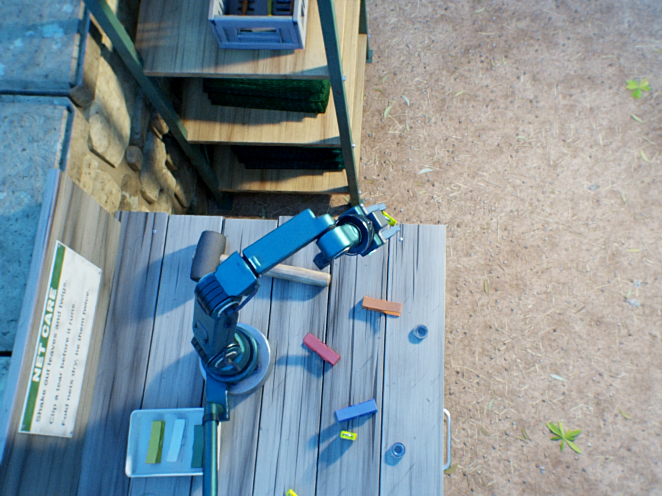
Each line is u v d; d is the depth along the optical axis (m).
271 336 1.535
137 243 1.623
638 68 2.578
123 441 1.500
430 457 1.438
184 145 2.097
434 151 2.558
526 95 2.588
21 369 1.252
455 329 2.371
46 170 1.481
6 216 1.459
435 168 2.540
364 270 1.559
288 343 1.528
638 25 2.625
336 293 1.550
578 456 2.230
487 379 2.316
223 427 1.490
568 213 2.450
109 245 1.579
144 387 1.535
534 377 2.306
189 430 1.490
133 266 1.608
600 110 2.546
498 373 2.319
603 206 2.447
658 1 2.645
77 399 1.454
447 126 2.580
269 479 1.453
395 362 1.497
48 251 1.322
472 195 2.498
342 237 1.117
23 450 1.274
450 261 2.439
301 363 1.513
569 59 2.611
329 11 1.452
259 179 2.409
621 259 2.390
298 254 1.583
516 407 2.285
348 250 1.201
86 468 1.492
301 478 1.448
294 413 1.485
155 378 1.532
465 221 2.474
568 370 2.303
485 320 2.371
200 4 1.764
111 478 1.481
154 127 2.056
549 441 2.249
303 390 1.497
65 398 1.405
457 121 2.582
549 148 2.523
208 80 1.973
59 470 1.407
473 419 2.284
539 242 2.429
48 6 1.592
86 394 1.501
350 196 2.395
